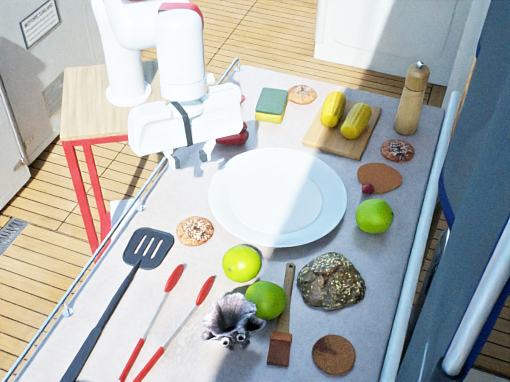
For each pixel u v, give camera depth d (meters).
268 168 1.293
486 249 0.359
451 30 2.859
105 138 1.602
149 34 0.981
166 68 0.959
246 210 1.206
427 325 0.481
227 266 1.052
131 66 1.597
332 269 1.056
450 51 2.931
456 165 0.827
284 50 3.295
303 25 3.485
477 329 0.350
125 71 1.600
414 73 1.278
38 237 2.336
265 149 1.316
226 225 1.159
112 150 2.699
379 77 3.121
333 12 3.017
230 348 0.984
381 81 3.096
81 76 1.764
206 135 1.051
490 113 0.718
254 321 0.969
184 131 1.029
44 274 2.211
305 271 1.071
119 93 1.652
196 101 1.043
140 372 0.944
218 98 1.032
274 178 1.272
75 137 1.581
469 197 0.403
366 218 1.136
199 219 1.178
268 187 1.253
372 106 1.440
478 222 0.373
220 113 1.046
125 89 1.640
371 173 1.286
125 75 1.608
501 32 0.685
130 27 0.966
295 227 1.176
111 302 1.042
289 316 1.031
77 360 0.966
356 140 1.351
